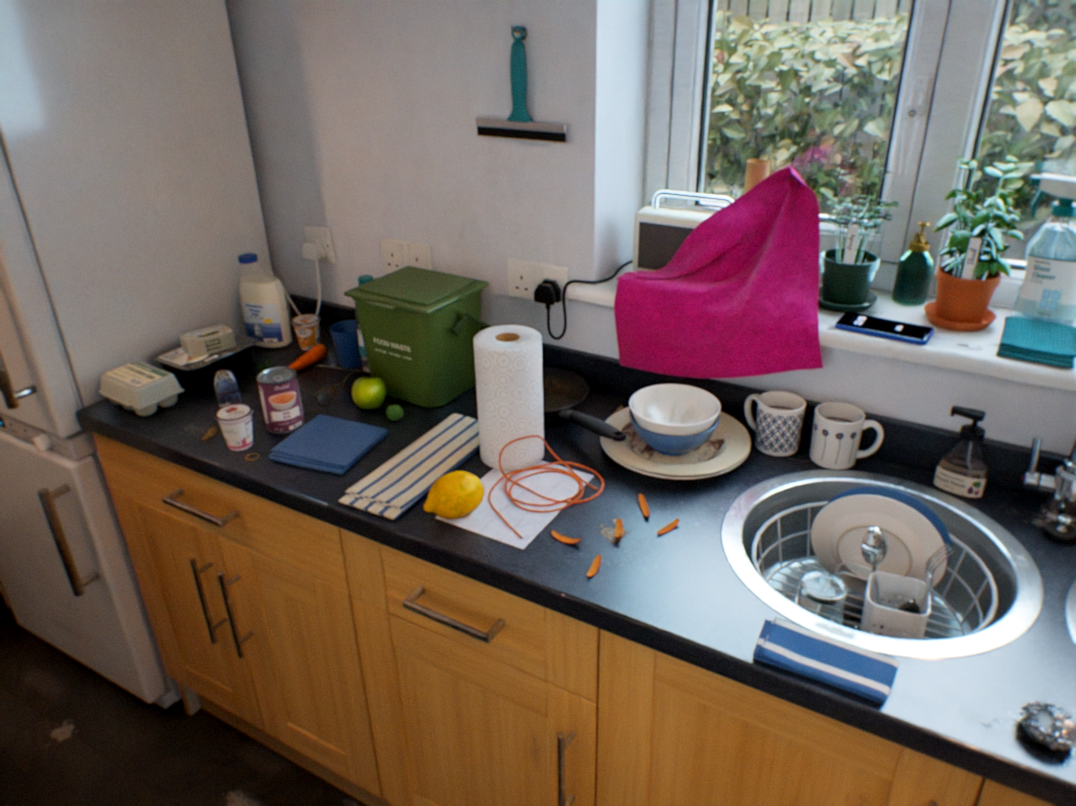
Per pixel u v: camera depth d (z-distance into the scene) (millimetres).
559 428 1589
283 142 1934
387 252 1892
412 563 1345
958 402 1379
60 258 1621
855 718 984
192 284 1896
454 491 1289
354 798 1908
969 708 967
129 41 1644
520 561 1228
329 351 1945
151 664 2037
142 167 1727
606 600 1147
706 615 1116
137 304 1787
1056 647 1051
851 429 1394
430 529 1304
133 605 1952
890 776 1017
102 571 1878
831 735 1039
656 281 1572
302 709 1764
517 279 1733
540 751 1381
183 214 1835
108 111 1638
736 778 1165
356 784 1876
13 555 2129
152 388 1652
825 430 1410
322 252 1986
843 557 1309
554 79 1517
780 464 1456
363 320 1656
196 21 1759
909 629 1144
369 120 1777
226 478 1496
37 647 2368
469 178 1704
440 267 1842
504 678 1343
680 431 1396
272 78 1871
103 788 1946
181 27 1733
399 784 1669
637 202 1747
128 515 1806
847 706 983
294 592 1575
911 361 1358
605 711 1246
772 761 1116
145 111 1705
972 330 1394
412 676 1490
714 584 1173
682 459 1451
